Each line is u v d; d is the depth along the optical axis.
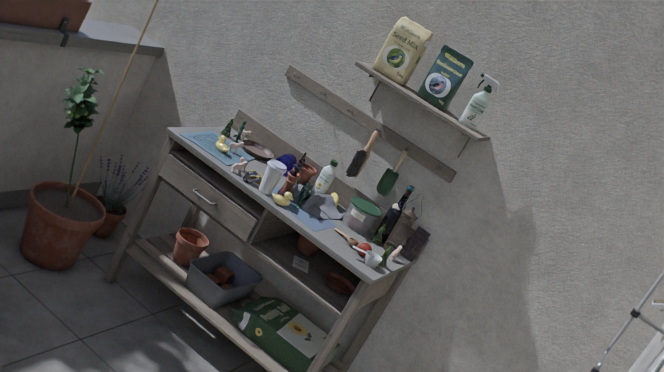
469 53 3.427
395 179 3.592
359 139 3.700
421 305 3.624
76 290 3.588
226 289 3.736
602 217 3.228
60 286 3.554
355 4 3.653
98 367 3.184
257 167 3.626
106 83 3.988
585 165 3.243
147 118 4.263
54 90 3.703
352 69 3.687
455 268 3.535
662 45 3.071
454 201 3.513
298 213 3.354
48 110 3.748
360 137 3.696
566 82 3.250
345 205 3.716
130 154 4.337
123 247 3.710
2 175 3.741
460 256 3.520
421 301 3.623
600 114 3.199
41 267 3.600
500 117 3.388
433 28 3.492
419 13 3.516
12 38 3.267
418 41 3.395
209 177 3.479
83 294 3.588
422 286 3.615
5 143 3.634
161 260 3.777
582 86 3.222
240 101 3.983
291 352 3.443
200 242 3.907
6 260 3.524
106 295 3.673
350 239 3.297
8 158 3.708
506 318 3.447
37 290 3.441
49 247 3.544
